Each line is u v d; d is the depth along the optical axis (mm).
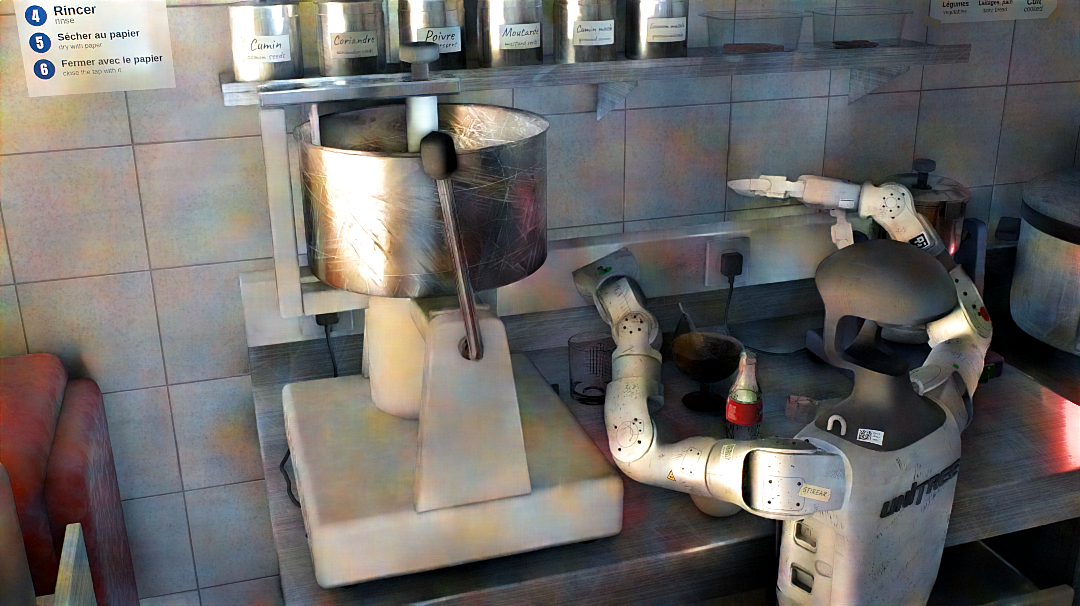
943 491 1161
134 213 1643
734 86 1884
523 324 1882
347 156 1155
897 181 1694
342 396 1505
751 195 1491
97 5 1528
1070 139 2157
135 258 1666
